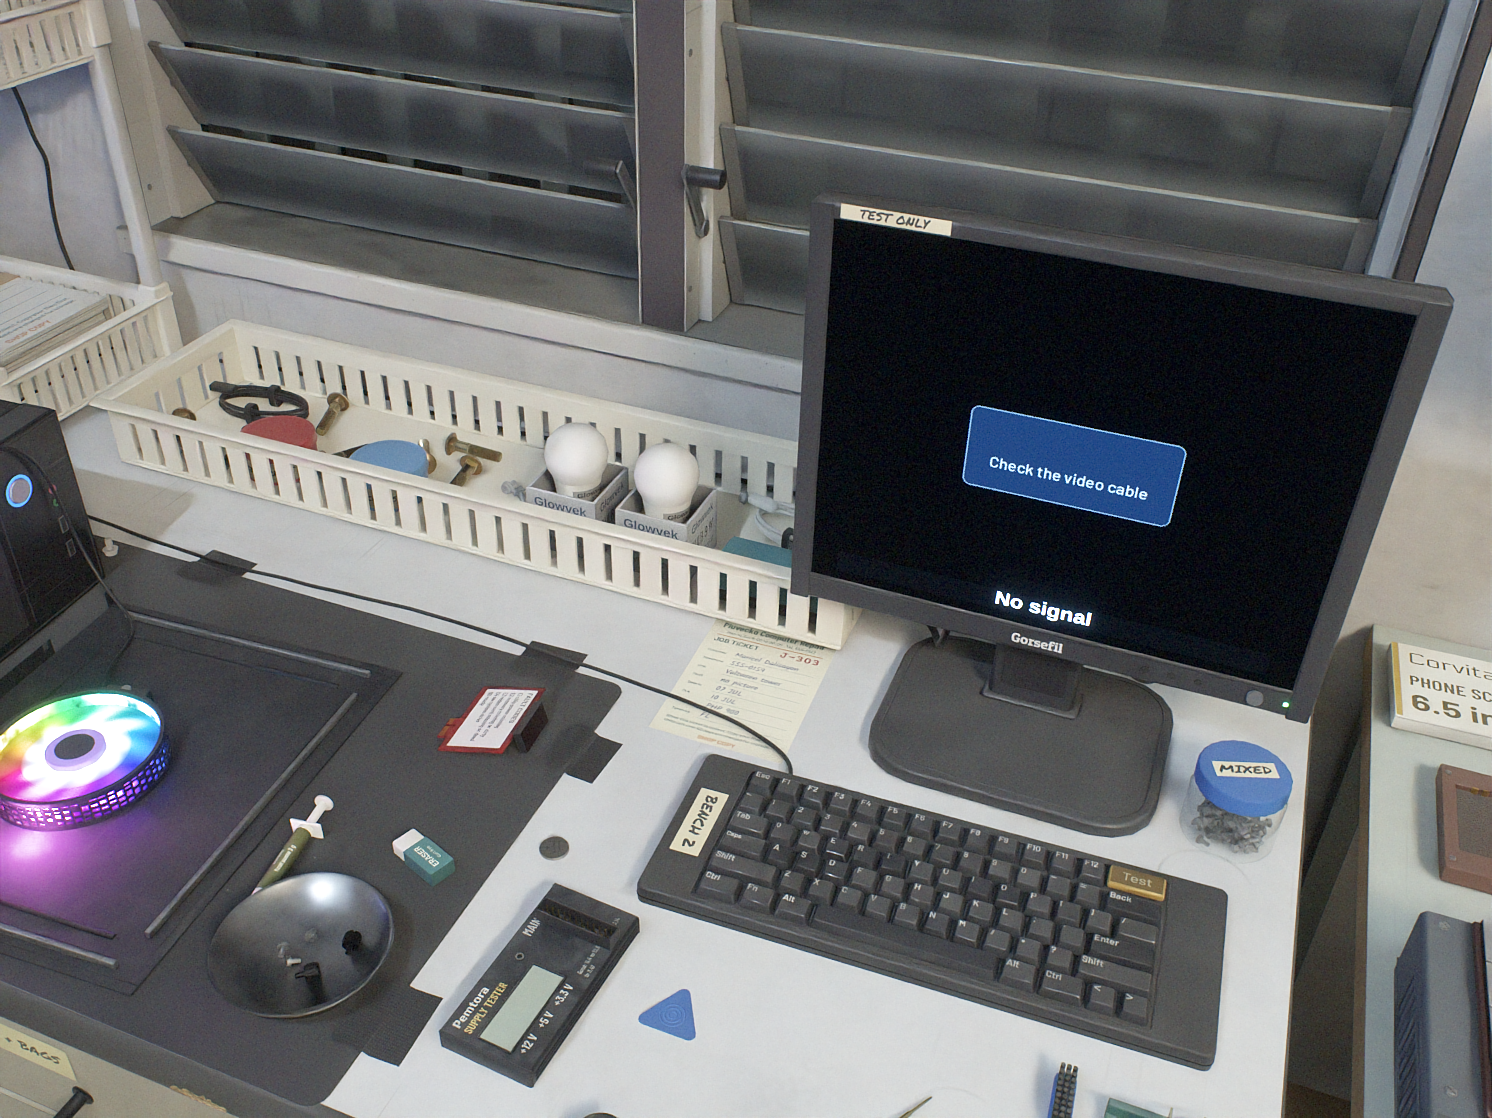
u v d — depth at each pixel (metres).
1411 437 1.056
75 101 1.378
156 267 1.400
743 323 1.278
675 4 1.096
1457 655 1.085
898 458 0.915
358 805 0.936
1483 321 0.992
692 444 1.258
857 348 0.882
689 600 1.122
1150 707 1.027
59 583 1.092
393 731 0.999
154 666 1.050
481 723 0.995
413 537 1.202
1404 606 1.133
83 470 1.290
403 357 1.345
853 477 0.937
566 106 1.219
